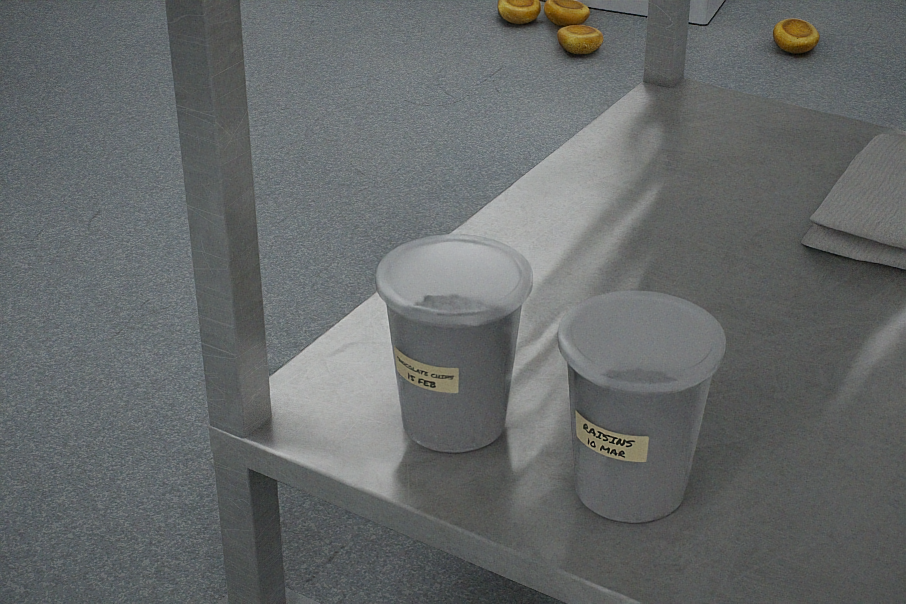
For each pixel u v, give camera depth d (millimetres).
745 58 2429
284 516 1487
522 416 1257
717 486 1182
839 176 1617
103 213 1997
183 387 1668
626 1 2574
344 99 2295
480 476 1191
